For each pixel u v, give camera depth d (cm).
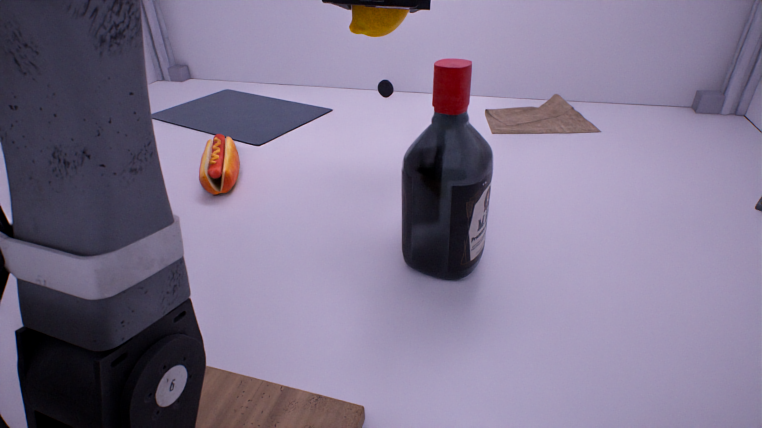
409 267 52.7
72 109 17.8
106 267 19.7
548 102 95.2
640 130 85.0
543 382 38.9
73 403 21.8
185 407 25.2
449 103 42.7
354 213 63.3
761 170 70.0
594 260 52.7
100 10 17.5
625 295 47.6
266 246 57.2
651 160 74.2
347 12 105.6
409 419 36.3
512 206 63.5
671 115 90.9
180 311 24.7
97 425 21.5
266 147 84.3
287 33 112.5
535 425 35.6
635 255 53.3
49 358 22.5
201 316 47.0
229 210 65.1
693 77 91.7
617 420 35.8
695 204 62.3
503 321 45.0
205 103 106.9
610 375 39.3
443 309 46.6
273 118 96.7
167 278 23.0
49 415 23.3
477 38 99.9
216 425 34.6
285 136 88.6
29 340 22.7
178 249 23.4
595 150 78.3
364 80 112.6
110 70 18.3
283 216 63.2
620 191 66.0
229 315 47.0
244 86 119.3
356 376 40.0
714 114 90.4
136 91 19.6
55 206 19.8
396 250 55.6
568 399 37.4
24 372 22.8
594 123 88.8
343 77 113.8
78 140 18.2
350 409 35.3
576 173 71.3
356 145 83.7
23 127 19.1
